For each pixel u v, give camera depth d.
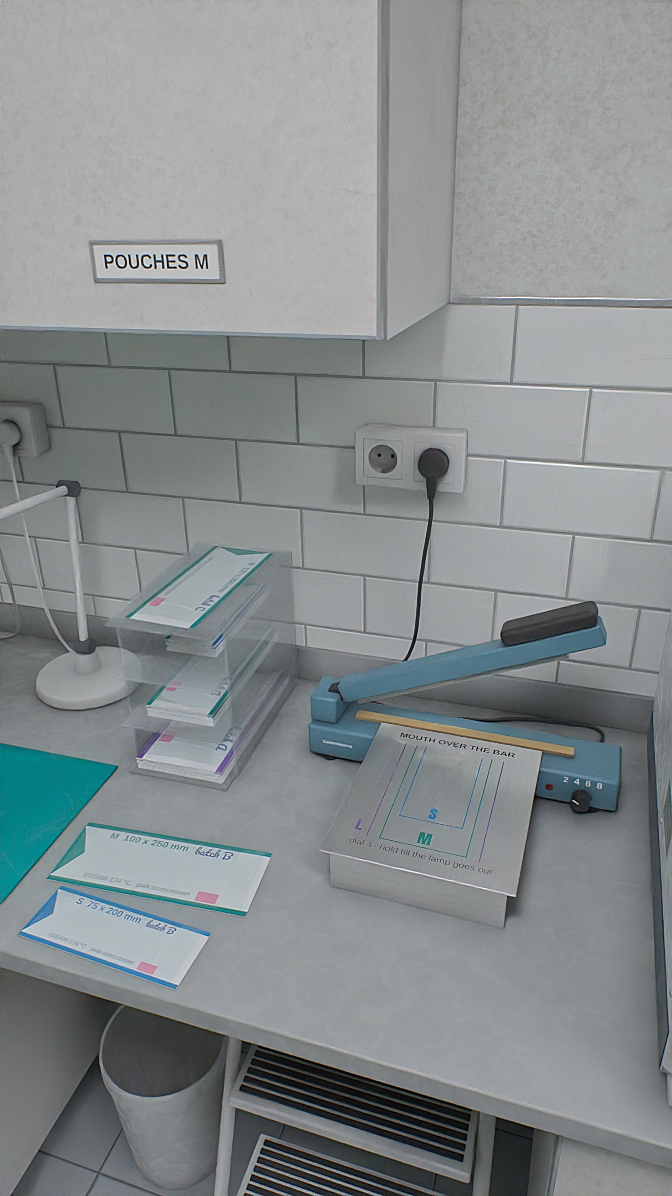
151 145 0.736
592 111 0.903
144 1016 1.516
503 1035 0.769
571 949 0.855
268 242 0.741
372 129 0.674
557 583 1.147
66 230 0.796
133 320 0.815
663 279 0.951
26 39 0.730
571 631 0.976
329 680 1.163
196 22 0.681
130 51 0.707
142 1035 1.527
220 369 1.168
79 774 1.130
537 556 1.139
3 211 0.809
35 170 0.780
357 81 0.663
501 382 1.054
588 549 1.112
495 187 0.964
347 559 1.236
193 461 1.247
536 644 0.996
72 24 0.713
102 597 1.420
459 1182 1.473
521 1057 0.749
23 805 1.073
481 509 1.136
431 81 0.805
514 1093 0.719
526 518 1.121
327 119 0.682
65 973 0.848
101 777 1.122
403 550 1.200
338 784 1.105
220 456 1.228
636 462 1.044
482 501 1.130
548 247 0.974
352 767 1.137
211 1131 1.438
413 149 0.769
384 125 0.678
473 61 0.917
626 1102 0.710
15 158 0.781
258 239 0.742
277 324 0.771
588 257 0.965
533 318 1.009
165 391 1.211
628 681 1.177
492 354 1.042
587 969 0.833
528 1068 0.739
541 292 0.998
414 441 1.078
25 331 1.241
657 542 1.079
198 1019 0.808
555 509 1.103
